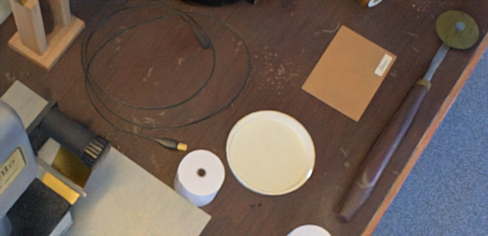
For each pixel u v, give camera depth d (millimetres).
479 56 946
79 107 902
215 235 851
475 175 1830
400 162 890
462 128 1874
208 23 950
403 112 885
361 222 862
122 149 885
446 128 1873
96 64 924
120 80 917
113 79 917
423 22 961
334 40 943
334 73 927
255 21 953
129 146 886
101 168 770
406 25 958
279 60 934
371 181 847
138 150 885
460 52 947
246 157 881
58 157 708
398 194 1806
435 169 1832
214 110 907
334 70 928
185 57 931
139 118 900
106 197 759
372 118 910
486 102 1903
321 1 967
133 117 900
